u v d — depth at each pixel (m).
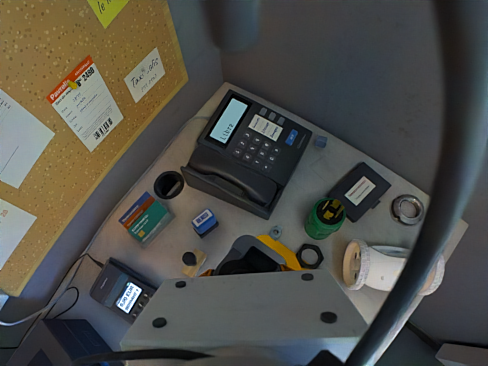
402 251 0.388
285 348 0.082
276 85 0.489
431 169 0.395
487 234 0.401
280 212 0.488
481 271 0.480
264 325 0.091
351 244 0.414
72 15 0.256
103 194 0.543
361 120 0.422
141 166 0.578
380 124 0.400
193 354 0.073
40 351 0.412
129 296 0.491
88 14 0.268
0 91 0.257
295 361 0.083
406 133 0.376
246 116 0.465
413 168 0.423
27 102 0.291
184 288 0.133
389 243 0.434
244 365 0.062
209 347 0.088
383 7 0.247
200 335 0.092
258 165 0.461
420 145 0.374
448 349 0.804
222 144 0.465
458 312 0.666
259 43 0.421
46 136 0.344
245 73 0.514
